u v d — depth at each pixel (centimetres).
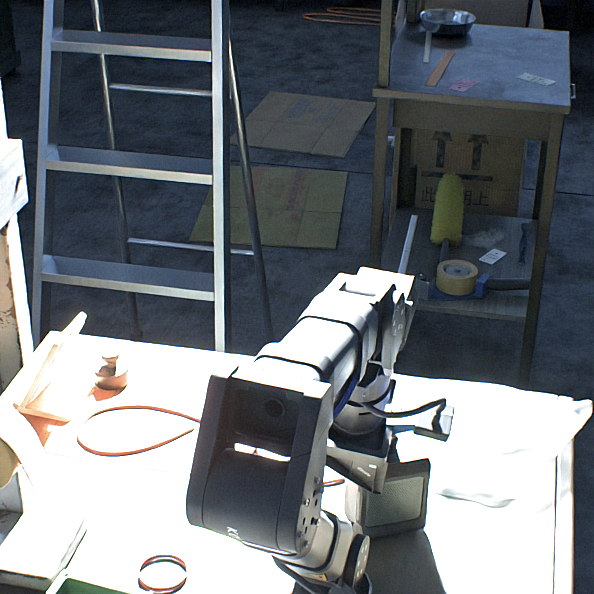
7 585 116.7
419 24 299.2
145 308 324.6
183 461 135.2
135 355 155.8
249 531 78.9
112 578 117.9
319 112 461.6
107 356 146.7
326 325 90.9
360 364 92.8
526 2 358.0
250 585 117.3
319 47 544.3
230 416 81.5
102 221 374.2
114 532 124.2
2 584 116.8
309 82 498.7
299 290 334.7
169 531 124.4
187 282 235.6
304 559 91.1
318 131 443.3
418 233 314.9
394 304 97.8
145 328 315.0
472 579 118.3
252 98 479.8
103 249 356.6
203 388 148.7
